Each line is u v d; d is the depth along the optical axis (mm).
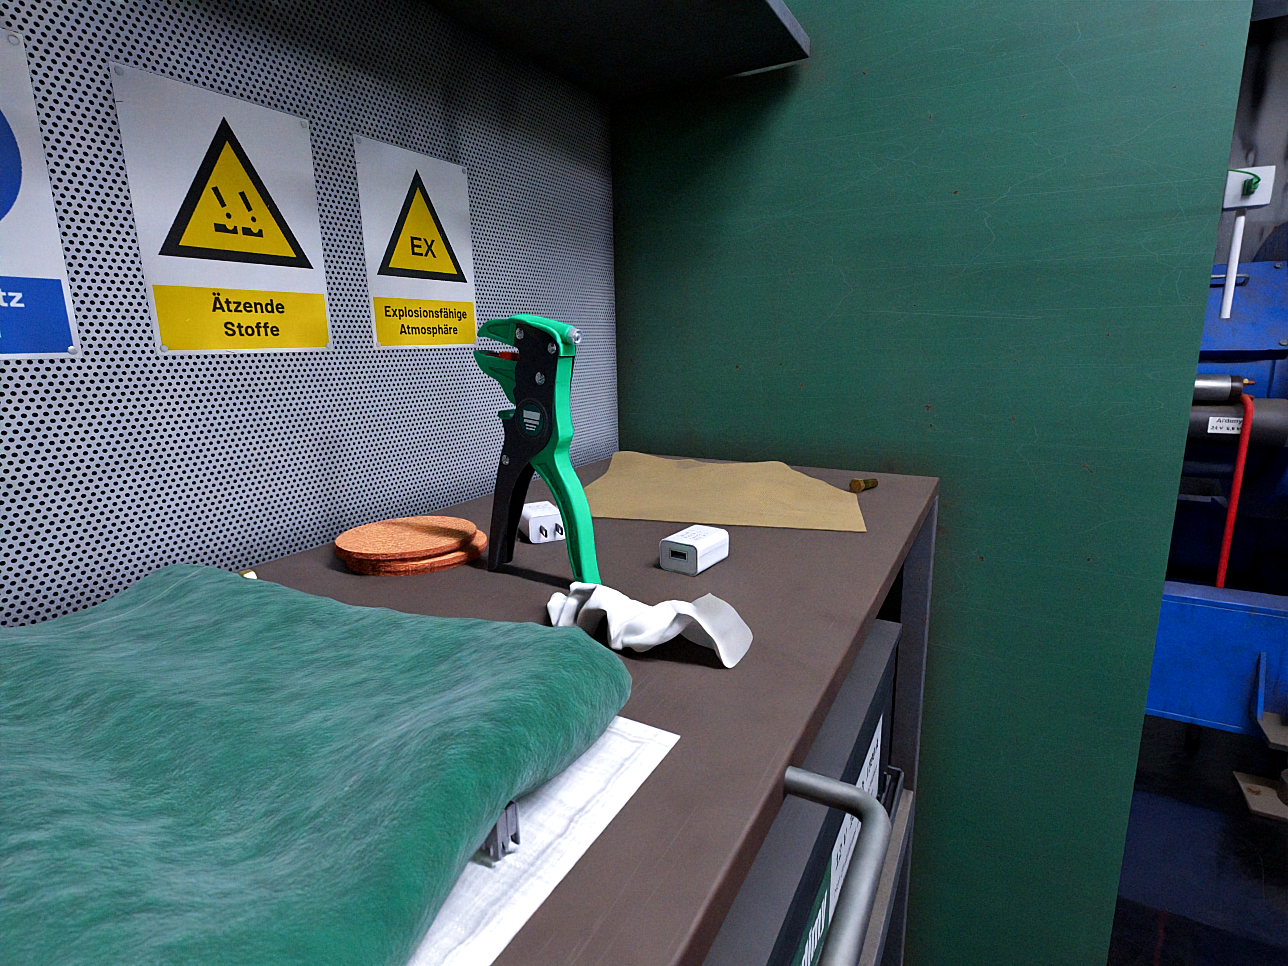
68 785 200
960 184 685
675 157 830
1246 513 1734
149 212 420
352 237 549
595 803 226
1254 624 1393
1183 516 2344
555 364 392
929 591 740
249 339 482
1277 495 1575
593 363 878
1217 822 1319
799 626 364
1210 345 1548
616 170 873
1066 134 634
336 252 537
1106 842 733
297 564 479
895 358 747
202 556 466
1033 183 654
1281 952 1042
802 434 816
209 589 349
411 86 587
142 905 149
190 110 436
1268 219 2724
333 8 517
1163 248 615
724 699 292
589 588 348
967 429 724
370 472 584
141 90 411
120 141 404
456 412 668
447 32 618
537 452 413
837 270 760
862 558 473
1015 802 773
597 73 756
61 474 393
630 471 779
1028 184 656
